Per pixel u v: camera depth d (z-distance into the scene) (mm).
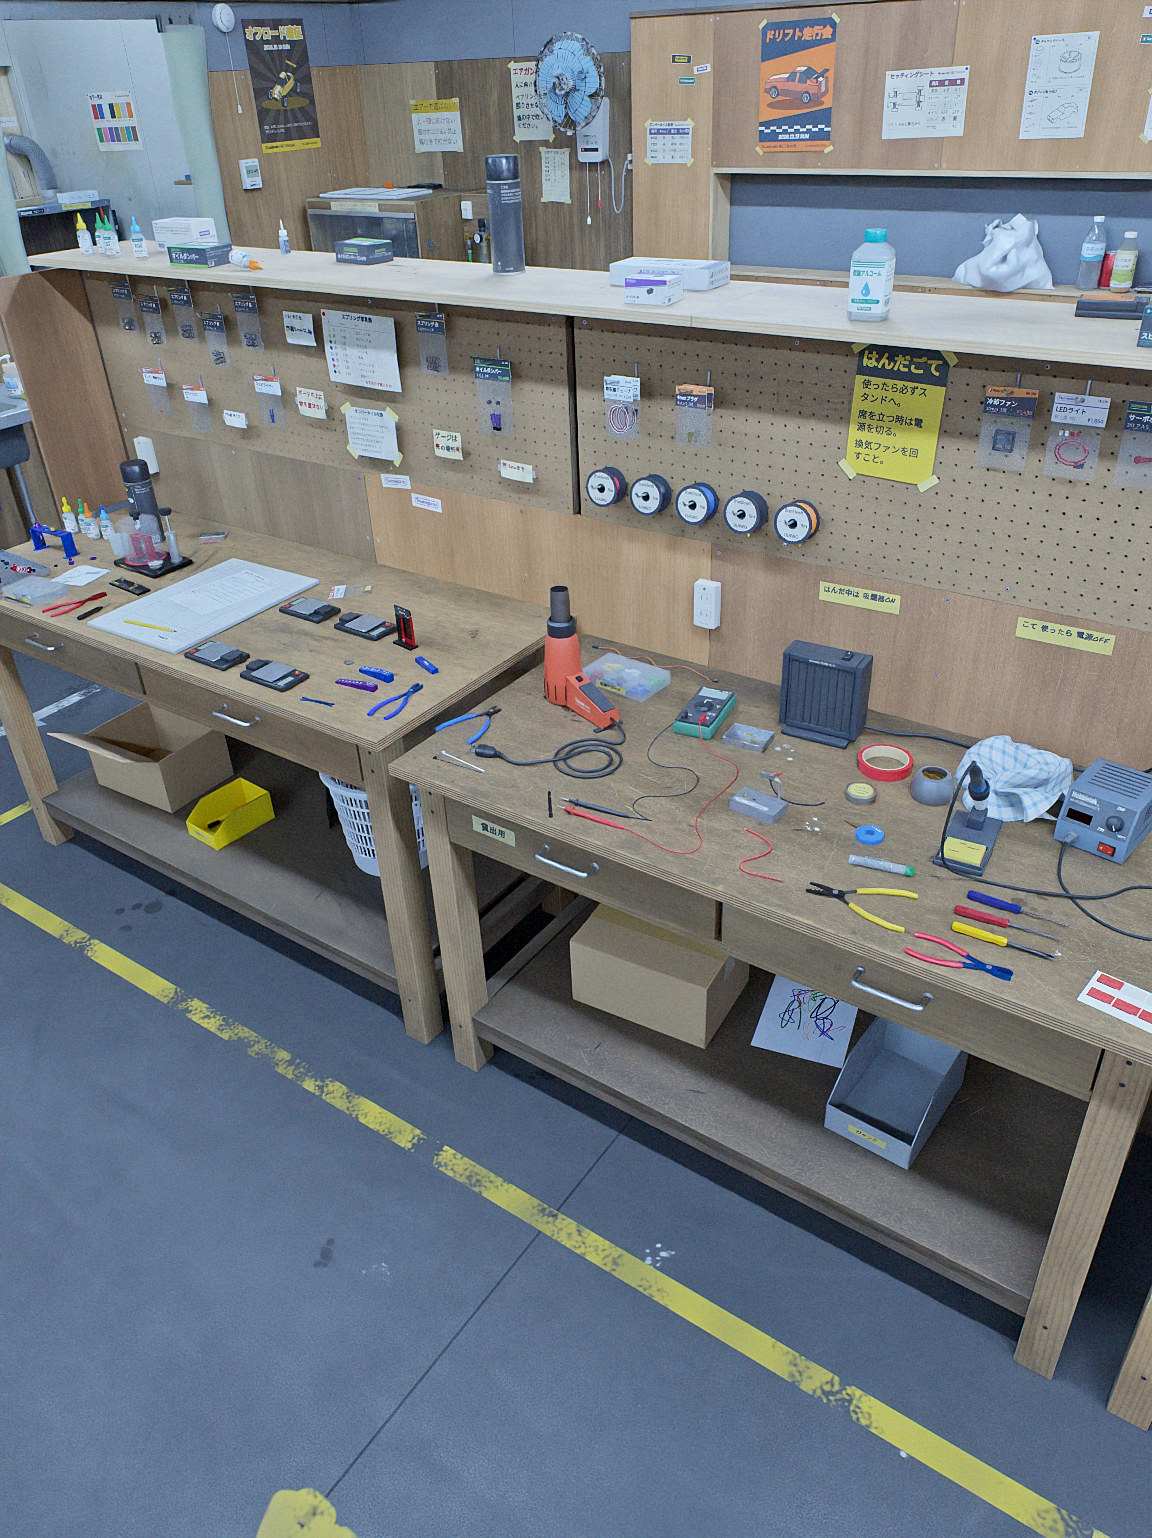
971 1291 1917
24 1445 1764
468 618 2407
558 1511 1653
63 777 3454
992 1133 1998
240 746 3253
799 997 2302
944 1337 1851
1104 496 1684
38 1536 1652
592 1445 1729
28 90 6679
